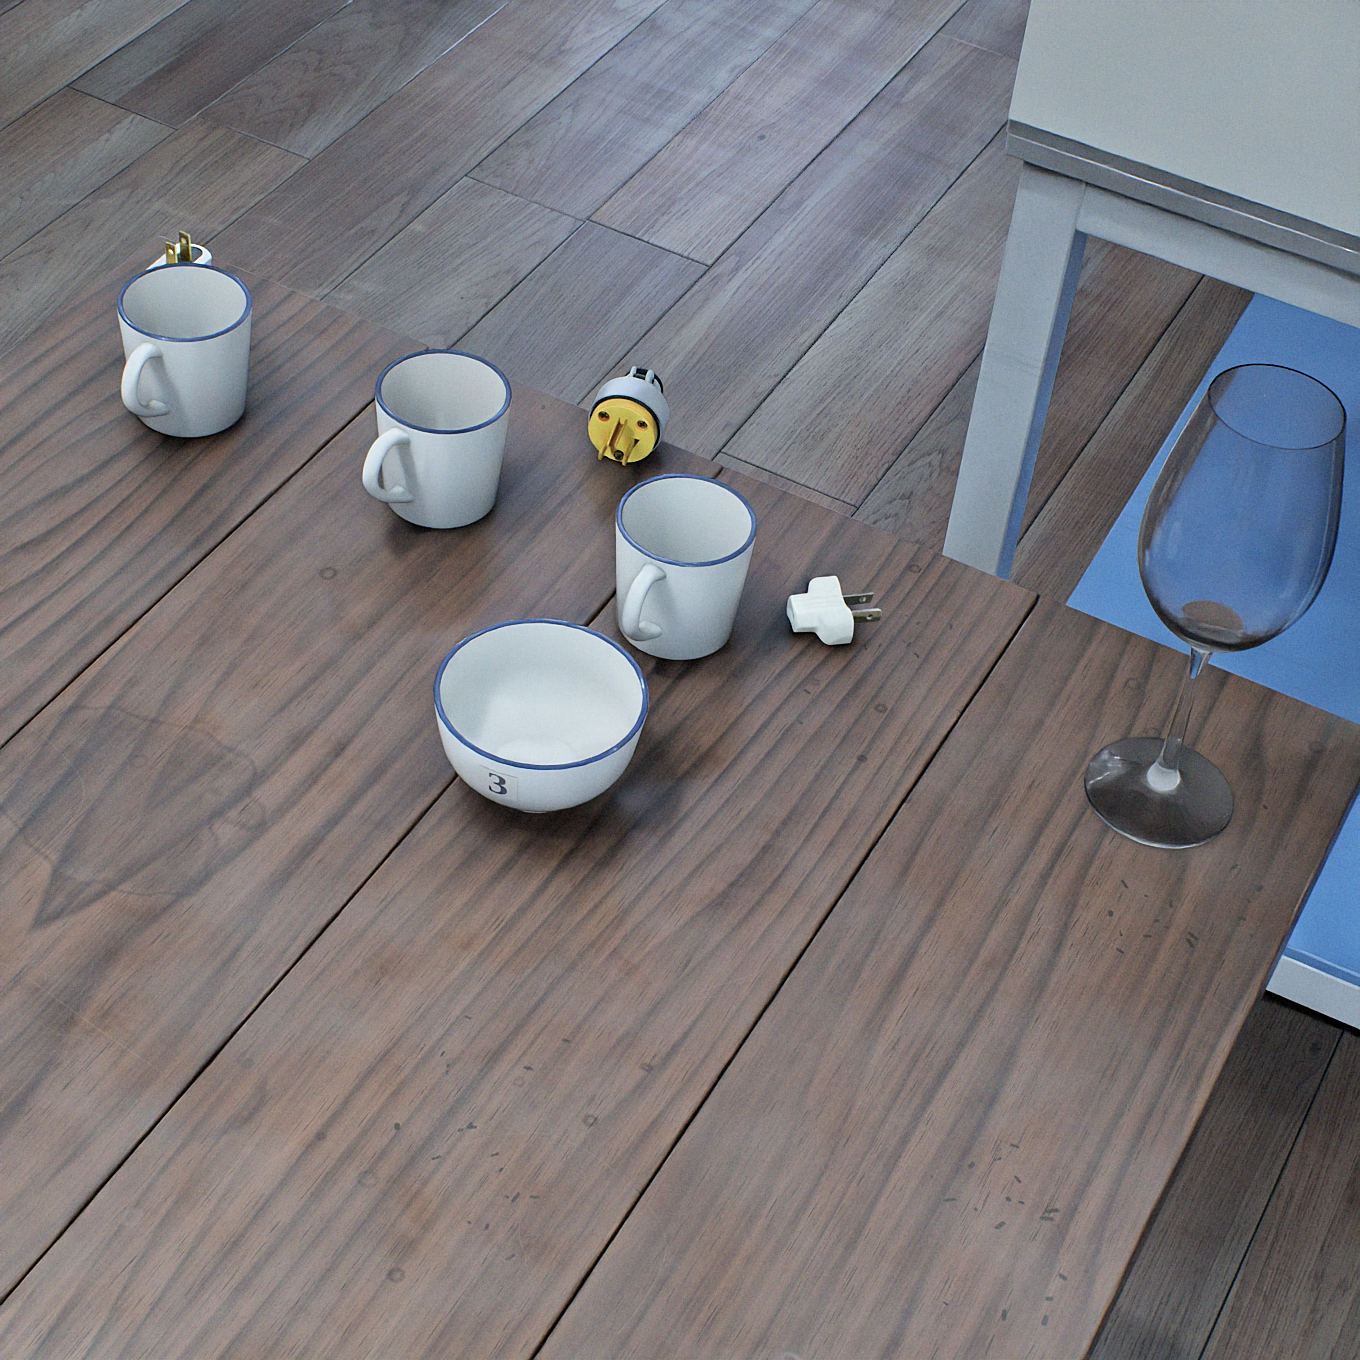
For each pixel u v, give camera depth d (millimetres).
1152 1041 1098
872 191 2900
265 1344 954
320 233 2741
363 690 1205
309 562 1265
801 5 3187
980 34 3177
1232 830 1193
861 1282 998
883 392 2634
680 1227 1008
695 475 1238
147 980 1070
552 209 2818
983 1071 1078
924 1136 1051
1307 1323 1876
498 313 2669
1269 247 1503
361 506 1299
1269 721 1248
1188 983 1123
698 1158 1032
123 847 1121
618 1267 992
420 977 1085
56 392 1341
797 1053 1075
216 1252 980
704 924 1121
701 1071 1064
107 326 1385
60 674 1194
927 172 2939
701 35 3112
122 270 1423
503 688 1183
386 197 2801
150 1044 1047
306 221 2754
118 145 2825
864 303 2743
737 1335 976
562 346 2639
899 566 1305
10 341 2559
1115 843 1180
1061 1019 1102
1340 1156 1988
